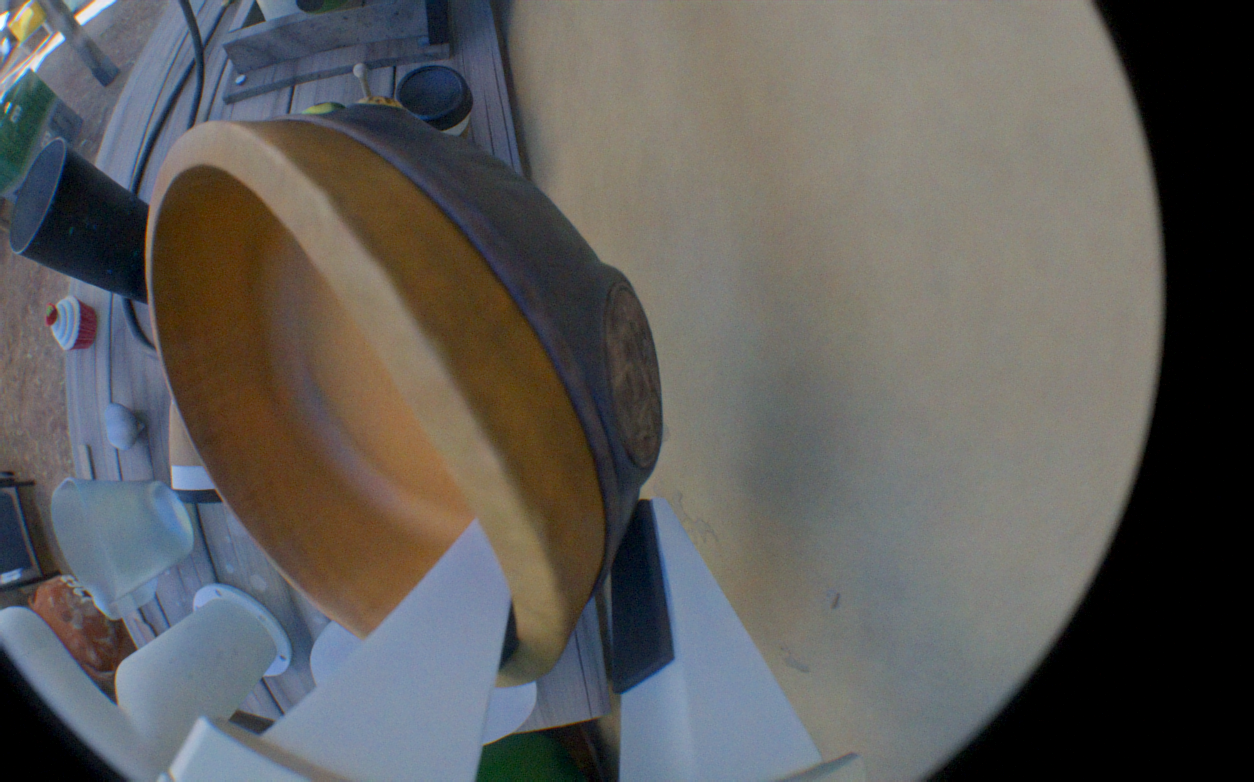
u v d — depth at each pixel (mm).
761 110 87
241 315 93
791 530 86
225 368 90
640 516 58
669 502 170
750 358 109
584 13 188
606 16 163
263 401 100
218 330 87
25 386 714
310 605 257
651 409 55
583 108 222
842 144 64
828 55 59
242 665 165
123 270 227
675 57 119
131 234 227
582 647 277
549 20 253
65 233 149
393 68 408
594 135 213
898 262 55
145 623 188
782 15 67
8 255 805
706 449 137
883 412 59
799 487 85
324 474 105
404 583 80
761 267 100
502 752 273
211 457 80
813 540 76
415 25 384
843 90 59
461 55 418
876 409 61
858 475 64
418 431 94
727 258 116
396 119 54
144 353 290
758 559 99
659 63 131
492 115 400
